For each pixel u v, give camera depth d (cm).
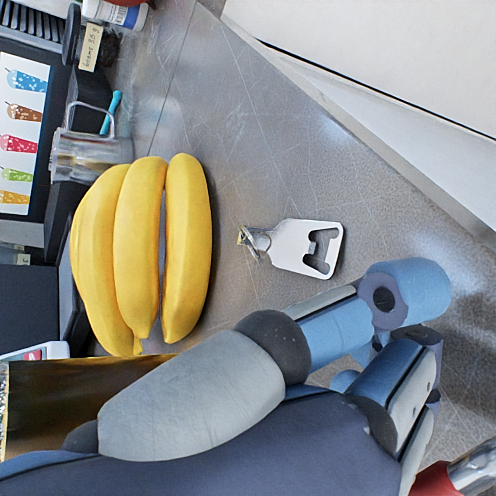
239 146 30.4
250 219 28.2
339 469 6.8
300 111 24.5
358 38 51.6
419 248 16.8
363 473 6.9
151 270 30.6
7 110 76.0
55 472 5.8
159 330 41.0
